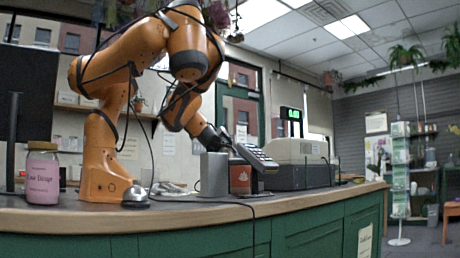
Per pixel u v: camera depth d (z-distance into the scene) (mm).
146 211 634
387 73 5246
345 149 5981
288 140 1352
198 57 703
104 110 833
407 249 2975
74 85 767
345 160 5959
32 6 2547
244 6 3369
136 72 760
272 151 1428
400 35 3740
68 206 598
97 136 799
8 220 416
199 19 741
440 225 3667
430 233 3390
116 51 732
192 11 733
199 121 1173
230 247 788
